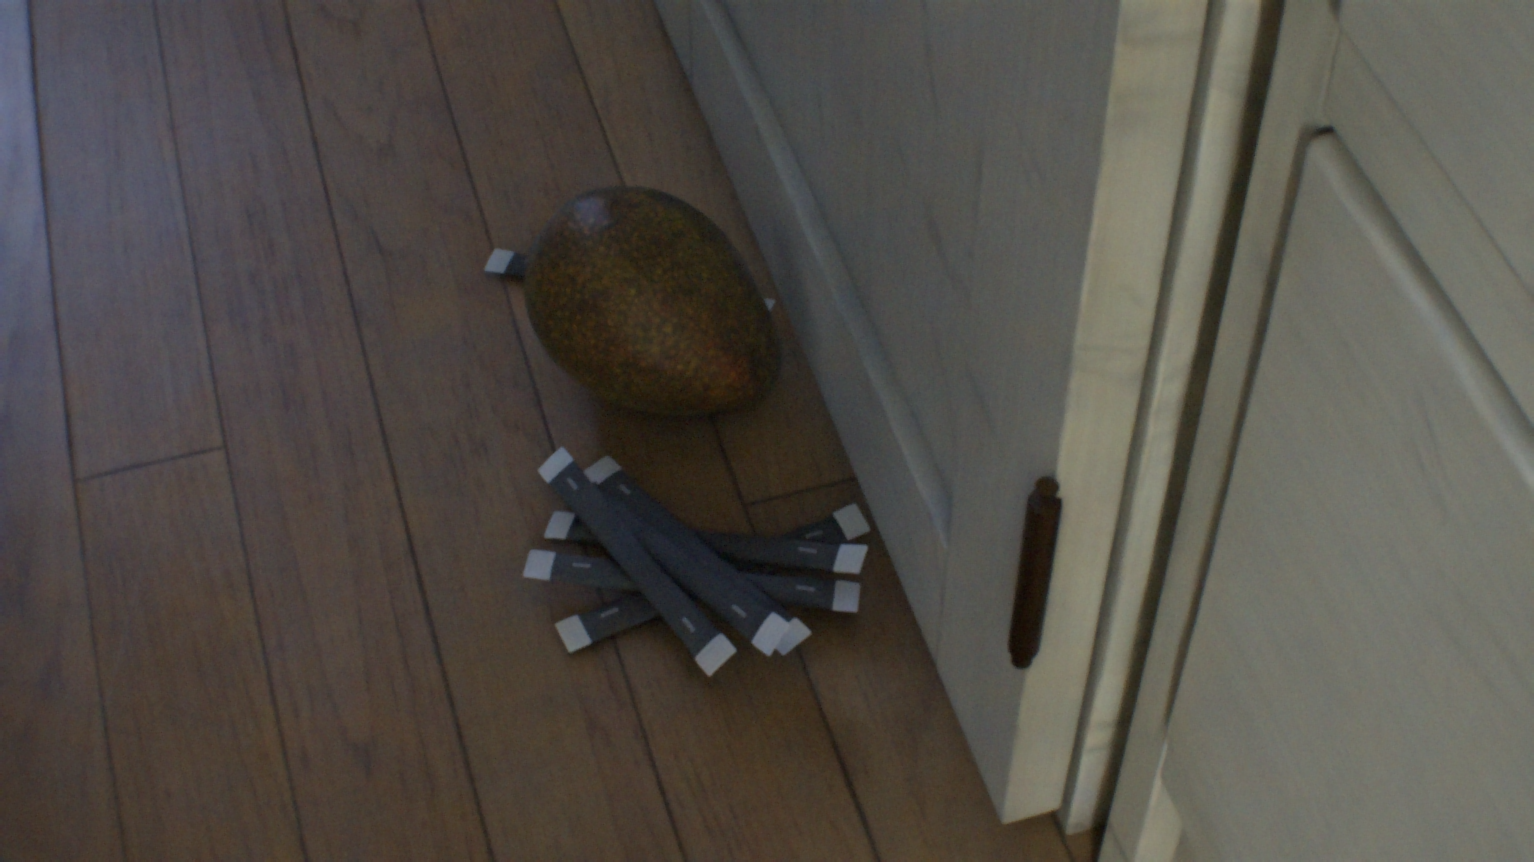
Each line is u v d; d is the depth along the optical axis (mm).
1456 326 370
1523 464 351
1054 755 648
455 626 735
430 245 850
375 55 924
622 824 687
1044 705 623
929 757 702
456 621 736
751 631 702
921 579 702
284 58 924
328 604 740
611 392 766
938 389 660
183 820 685
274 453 783
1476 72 335
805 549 737
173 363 811
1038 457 552
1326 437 423
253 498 770
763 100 793
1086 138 466
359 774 697
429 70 917
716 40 819
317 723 710
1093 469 543
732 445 785
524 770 699
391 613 738
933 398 668
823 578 748
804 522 763
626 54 923
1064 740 643
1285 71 412
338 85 912
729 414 795
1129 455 548
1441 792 405
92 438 788
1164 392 522
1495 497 361
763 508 767
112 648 728
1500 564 365
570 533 756
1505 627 367
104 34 937
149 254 848
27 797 690
